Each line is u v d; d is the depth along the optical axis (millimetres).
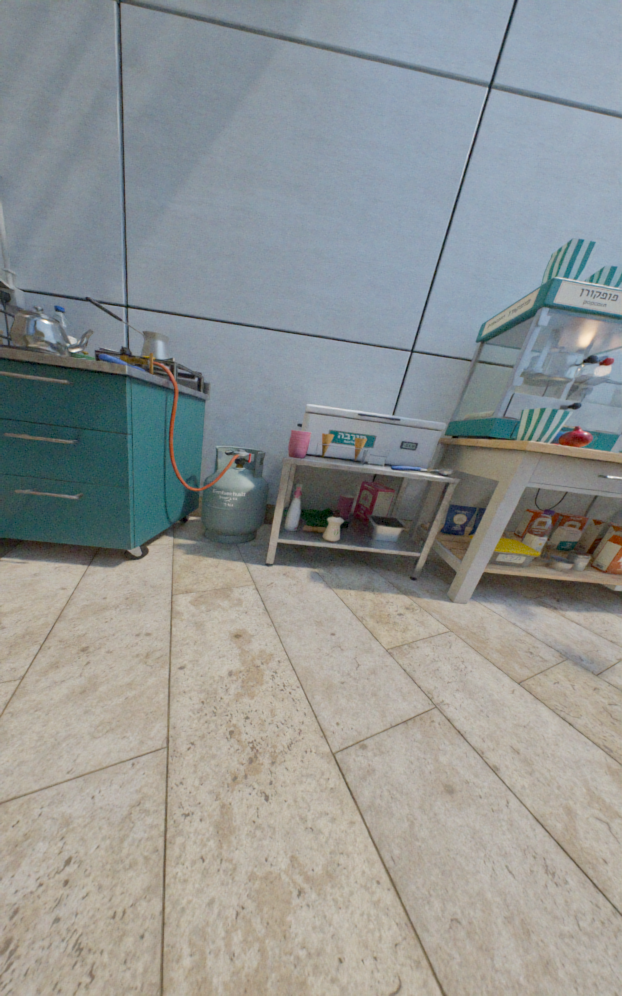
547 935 348
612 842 444
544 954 334
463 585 1055
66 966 290
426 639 858
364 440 1044
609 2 987
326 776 481
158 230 1179
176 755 483
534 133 1103
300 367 1382
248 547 1338
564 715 659
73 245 1189
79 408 812
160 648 698
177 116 1060
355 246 1216
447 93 1057
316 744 528
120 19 984
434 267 1251
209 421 1463
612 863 420
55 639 684
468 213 1186
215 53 1006
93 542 969
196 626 787
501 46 1031
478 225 1202
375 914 347
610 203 1187
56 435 837
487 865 401
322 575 1165
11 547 1067
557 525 1509
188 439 1253
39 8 958
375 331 1335
